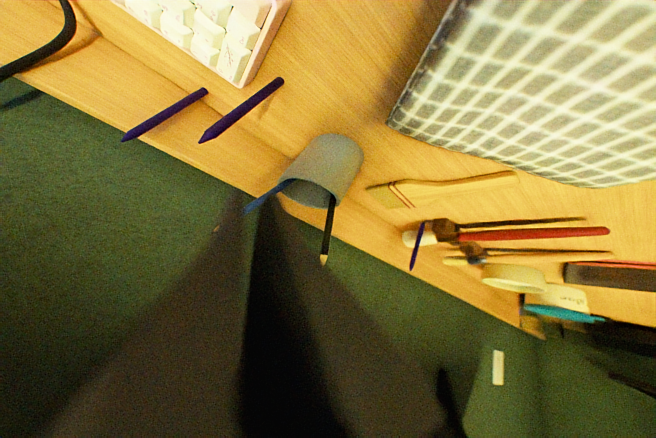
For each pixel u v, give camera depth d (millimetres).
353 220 337
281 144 262
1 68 148
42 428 152
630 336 502
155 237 210
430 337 458
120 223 197
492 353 631
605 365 762
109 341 179
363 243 341
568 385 788
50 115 183
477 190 214
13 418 146
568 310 390
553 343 881
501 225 282
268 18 120
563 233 216
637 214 193
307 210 287
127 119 189
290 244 54
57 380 160
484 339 616
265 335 58
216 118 236
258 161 257
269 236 63
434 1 105
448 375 445
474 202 252
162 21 134
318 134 224
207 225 240
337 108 184
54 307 165
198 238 232
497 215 263
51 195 175
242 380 70
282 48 150
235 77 162
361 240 339
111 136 204
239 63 148
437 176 228
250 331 68
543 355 878
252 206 179
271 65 165
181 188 231
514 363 722
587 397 744
